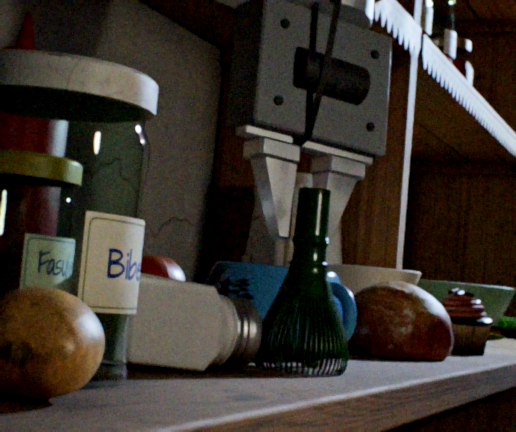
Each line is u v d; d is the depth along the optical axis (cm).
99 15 101.5
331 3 63.3
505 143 173.9
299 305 61.0
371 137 66.3
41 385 34.9
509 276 201.3
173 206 117.9
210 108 125.4
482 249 204.0
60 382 35.0
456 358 94.0
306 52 62.5
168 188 116.6
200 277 125.2
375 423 54.7
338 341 61.0
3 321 34.9
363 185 118.8
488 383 84.9
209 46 124.3
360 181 118.9
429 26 136.2
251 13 63.2
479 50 208.6
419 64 125.1
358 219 118.5
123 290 43.0
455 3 197.4
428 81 134.2
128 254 43.3
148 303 51.7
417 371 71.2
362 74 64.9
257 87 61.4
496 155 192.6
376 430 54.9
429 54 123.3
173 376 50.9
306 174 107.7
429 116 159.2
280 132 63.0
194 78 121.1
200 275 125.2
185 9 109.6
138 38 108.7
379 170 118.2
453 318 102.5
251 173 124.4
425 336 85.0
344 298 70.8
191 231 122.4
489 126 162.9
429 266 207.7
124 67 42.9
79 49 98.6
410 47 114.3
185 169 120.2
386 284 88.2
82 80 41.5
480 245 204.2
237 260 123.8
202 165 124.2
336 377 59.6
